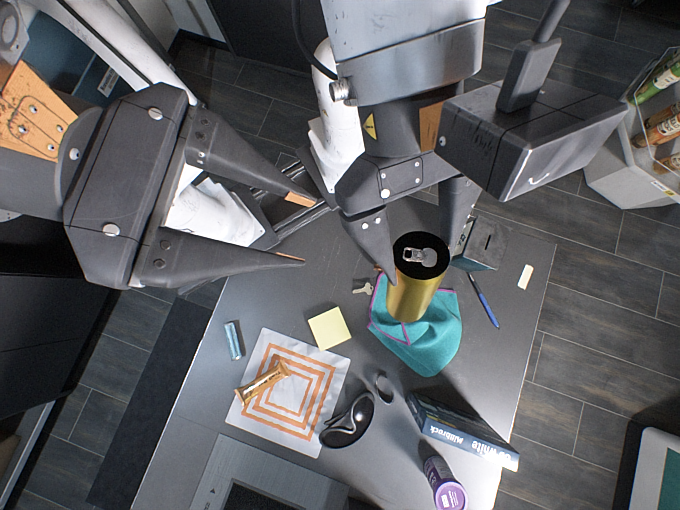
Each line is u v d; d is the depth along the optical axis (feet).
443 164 0.518
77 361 4.672
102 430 4.557
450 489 1.468
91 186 0.363
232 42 4.788
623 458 4.380
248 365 1.808
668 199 4.519
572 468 4.401
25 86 0.277
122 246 0.373
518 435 4.485
